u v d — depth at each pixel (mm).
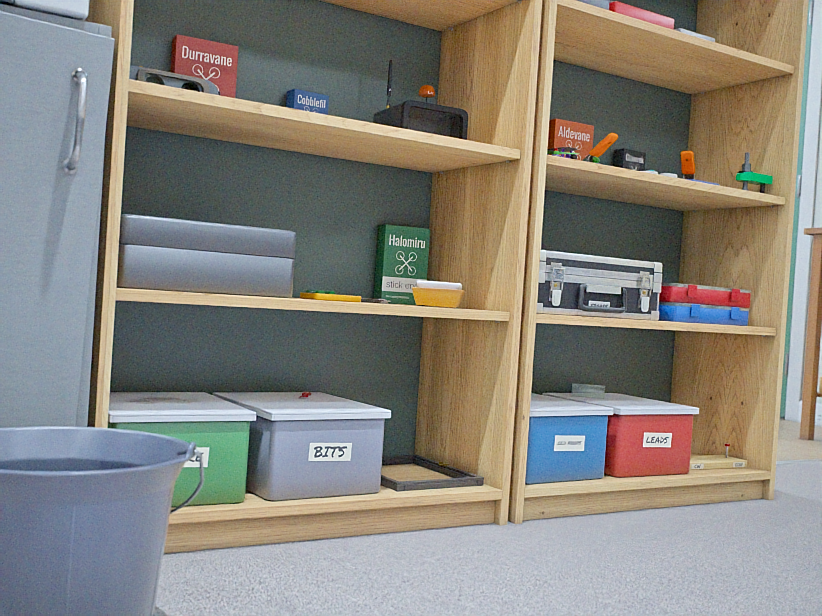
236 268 1524
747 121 2311
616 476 1985
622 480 1959
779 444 3224
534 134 1804
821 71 3984
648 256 2415
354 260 1955
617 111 2334
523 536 1703
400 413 2032
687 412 2070
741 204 2250
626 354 2388
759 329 2173
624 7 1980
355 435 1633
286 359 1882
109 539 995
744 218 2304
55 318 1271
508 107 1819
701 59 2130
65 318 1278
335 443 1611
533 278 1791
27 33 1236
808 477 2570
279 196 1858
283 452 1556
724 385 2331
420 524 1700
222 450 1500
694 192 2089
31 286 1253
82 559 979
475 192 1902
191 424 1472
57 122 1261
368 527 1642
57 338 1274
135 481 1000
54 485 948
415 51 2012
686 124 2468
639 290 1986
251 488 1603
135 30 1694
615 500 1961
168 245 1463
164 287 1462
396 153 1807
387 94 1894
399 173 2004
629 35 1983
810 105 4022
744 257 2298
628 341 2390
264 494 1557
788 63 2216
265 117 1519
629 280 1974
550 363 2254
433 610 1264
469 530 1721
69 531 969
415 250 1978
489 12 1891
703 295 2139
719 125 2387
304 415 1569
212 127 1648
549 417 1864
